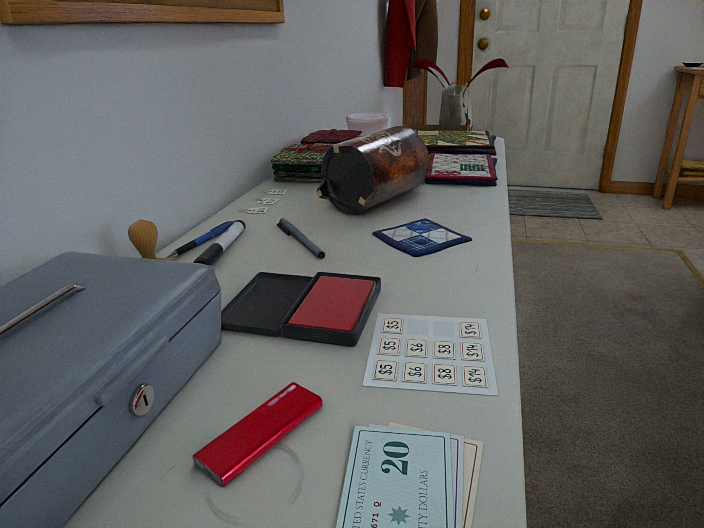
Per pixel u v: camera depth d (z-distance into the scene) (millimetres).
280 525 276
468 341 432
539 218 2796
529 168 3254
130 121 593
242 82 854
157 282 380
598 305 1910
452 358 410
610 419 1354
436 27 2000
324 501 290
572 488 1155
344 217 735
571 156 3149
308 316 456
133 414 327
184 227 724
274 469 313
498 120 3178
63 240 510
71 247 522
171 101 667
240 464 307
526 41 2933
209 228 715
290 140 1088
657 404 1397
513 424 340
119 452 319
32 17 430
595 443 1278
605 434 1304
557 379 1521
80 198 528
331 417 354
